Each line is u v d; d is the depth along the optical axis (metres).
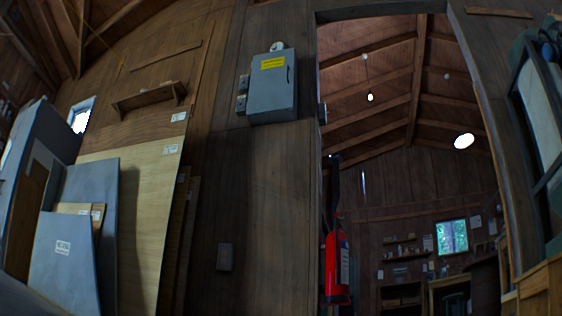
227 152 1.894
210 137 1.991
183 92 2.232
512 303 1.003
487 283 2.611
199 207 1.786
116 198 1.529
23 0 2.496
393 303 4.568
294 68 1.896
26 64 2.818
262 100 1.843
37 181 1.811
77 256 1.287
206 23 2.614
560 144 0.838
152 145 1.747
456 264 4.724
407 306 4.454
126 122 1.964
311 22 2.183
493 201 4.885
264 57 2.004
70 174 1.794
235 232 1.645
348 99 4.947
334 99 4.698
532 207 1.080
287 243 1.531
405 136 6.135
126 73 2.748
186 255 1.604
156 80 2.487
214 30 2.518
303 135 1.777
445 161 5.745
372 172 6.222
